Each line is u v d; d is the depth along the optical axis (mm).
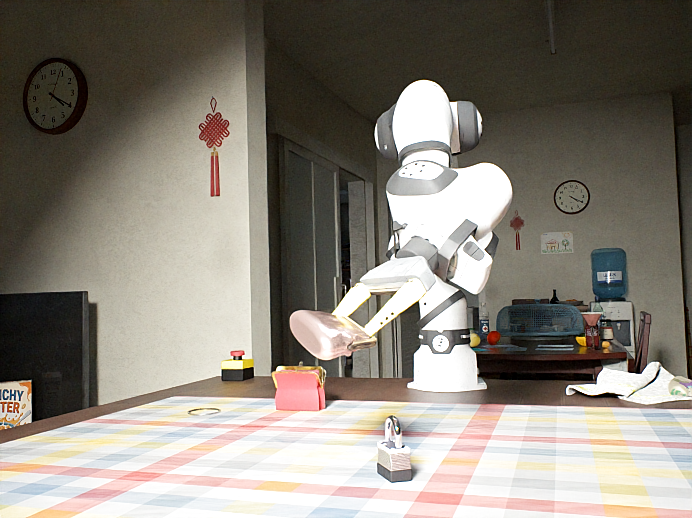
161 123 2415
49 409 2298
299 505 694
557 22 3969
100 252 2488
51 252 2570
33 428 1174
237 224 2288
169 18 2421
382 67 4667
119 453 957
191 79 2377
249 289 2262
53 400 2293
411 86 1210
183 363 2341
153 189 2416
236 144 2302
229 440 1024
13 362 2363
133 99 2463
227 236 2300
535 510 657
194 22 2382
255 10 2392
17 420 2216
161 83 2422
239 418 1211
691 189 6529
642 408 1199
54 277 2560
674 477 758
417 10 3747
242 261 2275
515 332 3751
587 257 5576
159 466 875
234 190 2297
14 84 2671
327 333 735
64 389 2278
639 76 5023
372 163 6134
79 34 2565
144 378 2396
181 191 2373
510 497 701
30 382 2239
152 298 2398
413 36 4122
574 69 4822
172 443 1014
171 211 2385
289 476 808
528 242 5749
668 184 5382
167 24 2423
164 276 2384
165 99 2413
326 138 5003
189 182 2363
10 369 2366
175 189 2382
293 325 802
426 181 921
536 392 1429
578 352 2988
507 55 4499
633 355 5045
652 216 5414
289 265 4097
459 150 1315
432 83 1213
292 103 4415
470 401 1334
